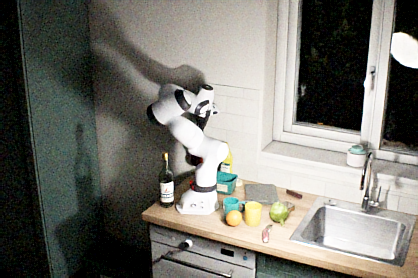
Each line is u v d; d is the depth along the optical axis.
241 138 3.014
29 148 2.975
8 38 2.787
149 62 3.138
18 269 3.421
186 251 2.691
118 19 3.138
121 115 3.363
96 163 3.535
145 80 3.193
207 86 2.842
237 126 3.001
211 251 2.612
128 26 3.122
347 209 2.751
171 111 2.406
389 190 2.718
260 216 2.590
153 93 3.197
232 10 2.796
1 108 2.990
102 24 3.203
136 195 3.526
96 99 3.415
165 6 2.968
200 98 2.797
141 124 3.314
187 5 2.904
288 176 2.958
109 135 3.463
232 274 2.605
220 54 2.912
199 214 2.703
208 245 2.608
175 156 3.275
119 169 3.520
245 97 2.919
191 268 2.714
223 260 2.597
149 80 3.180
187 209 2.720
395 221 2.635
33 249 3.281
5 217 3.309
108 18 3.168
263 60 2.810
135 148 3.399
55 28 2.964
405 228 2.579
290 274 2.466
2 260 3.489
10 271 3.474
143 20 3.062
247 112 2.943
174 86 2.514
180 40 2.996
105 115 3.423
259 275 2.549
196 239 2.629
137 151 3.399
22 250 3.340
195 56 2.986
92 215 3.586
